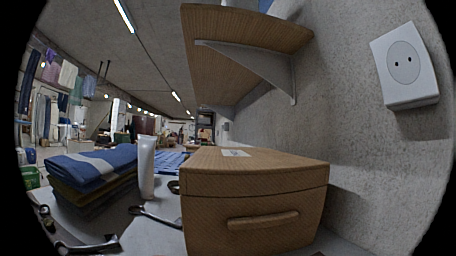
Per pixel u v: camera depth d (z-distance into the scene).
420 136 0.061
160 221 0.209
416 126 0.070
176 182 0.437
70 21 0.569
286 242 0.149
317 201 0.162
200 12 0.233
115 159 0.267
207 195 0.144
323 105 0.267
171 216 0.243
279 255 0.143
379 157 0.129
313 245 0.149
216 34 0.311
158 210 0.254
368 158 0.149
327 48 0.243
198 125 3.255
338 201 0.189
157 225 0.197
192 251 0.131
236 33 0.306
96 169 0.174
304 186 0.161
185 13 0.231
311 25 0.283
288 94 0.375
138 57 2.066
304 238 0.153
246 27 0.282
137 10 1.018
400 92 0.076
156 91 4.283
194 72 0.543
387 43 0.081
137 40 1.578
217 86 0.715
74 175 0.109
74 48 1.122
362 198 0.141
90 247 0.054
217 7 0.230
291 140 0.381
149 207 0.256
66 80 0.861
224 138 1.682
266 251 0.144
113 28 1.160
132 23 1.157
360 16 0.138
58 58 0.891
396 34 0.062
